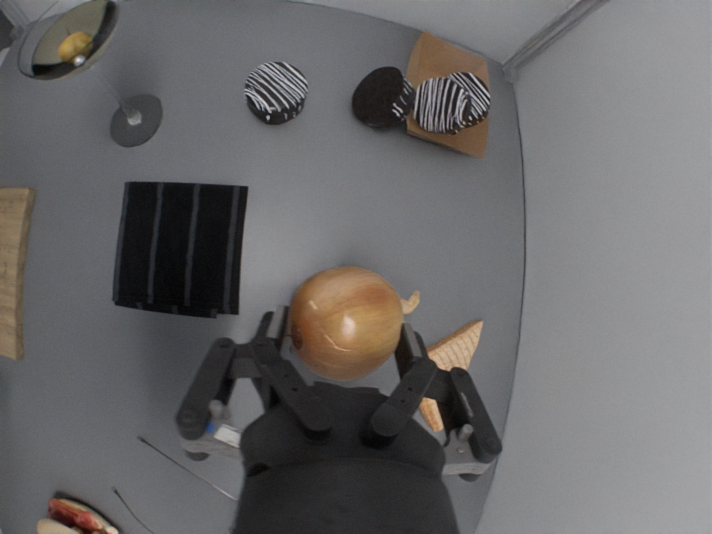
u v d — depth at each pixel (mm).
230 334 289
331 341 169
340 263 321
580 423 250
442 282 349
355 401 127
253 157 304
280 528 56
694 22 104
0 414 193
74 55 117
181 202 278
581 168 290
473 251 362
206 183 290
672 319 173
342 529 54
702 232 148
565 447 259
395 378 329
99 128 258
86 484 224
